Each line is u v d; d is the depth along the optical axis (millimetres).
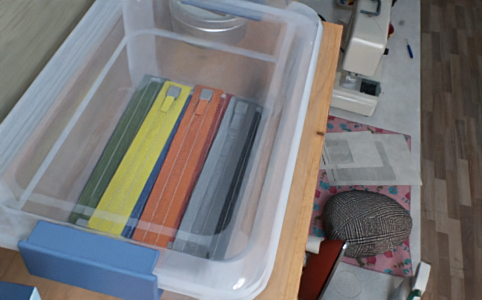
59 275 268
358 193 1407
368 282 1357
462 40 3460
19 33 378
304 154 452
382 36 1562
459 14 3666
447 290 2222
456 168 2693
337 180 1565
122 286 262
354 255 1347
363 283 1353
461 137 2850
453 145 2801
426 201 2526
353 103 1724
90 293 347
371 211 1358
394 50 2032
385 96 1847
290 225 402
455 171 2679
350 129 1716
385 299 1331
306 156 450
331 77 523
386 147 1681
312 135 468
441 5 3715
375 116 1773
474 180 2654
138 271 252
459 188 2606
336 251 1148
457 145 2805
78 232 262
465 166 2710
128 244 261
